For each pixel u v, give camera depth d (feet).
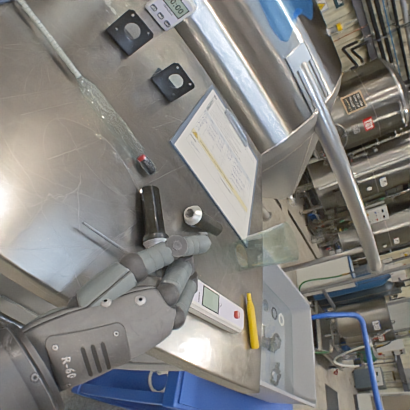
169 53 1.639
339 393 13.369
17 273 0.578
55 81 0.817
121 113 1.058
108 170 0.906
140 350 0.476
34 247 0.612
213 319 1.040
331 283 11.648
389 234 17.181
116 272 0.498
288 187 4.804
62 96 0.826
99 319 0.438
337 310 11.332
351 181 3.702
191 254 0.593
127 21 1.097
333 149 3.378
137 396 2.148
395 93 10.526
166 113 1.356
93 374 0.432
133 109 1.134
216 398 2.298
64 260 0.669
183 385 2.043
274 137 3.018
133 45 1.182
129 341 0.453
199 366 0.942
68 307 0.451
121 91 1.102
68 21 0.948
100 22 1.126
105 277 0.487
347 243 18.523
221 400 2.342
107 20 1.178
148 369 1.514
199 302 0.976
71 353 0.406
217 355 1.050
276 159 3.328
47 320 0.421
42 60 0.793
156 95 1.332
